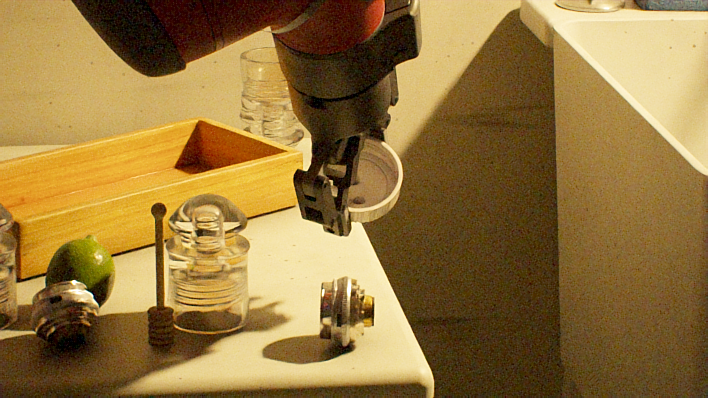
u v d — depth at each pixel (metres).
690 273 1.583
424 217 2.158
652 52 2.008
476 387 2.228
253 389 1.511
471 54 2.111
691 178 1.560
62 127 2.069
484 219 2.169
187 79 2.073
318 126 1.514
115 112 2.073
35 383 1.494
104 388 1.496
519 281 2.197
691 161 1.561
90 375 1.508
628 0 2.074
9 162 1.818
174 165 1.948
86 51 2.049
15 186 1.828
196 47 1.358
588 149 1.867
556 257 2.195
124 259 1.741
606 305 1.850
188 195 1.782
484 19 2.102
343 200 1.574
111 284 1.608
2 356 1.537
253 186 1.832
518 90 2.131
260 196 1.841
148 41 1.341
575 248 1.949
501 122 2.139
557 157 1.990
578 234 1.933
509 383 2.233
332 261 1.746
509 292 2.200
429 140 2.133
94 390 1.495
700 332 1.581
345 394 1.522
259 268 1.726
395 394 1.528
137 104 2.073
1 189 1.818
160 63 1.355
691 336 1.596
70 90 2.058
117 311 1.628
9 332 1.582
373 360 1.545
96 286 1.594
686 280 1.596
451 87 2.119
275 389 1.514
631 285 1.759
